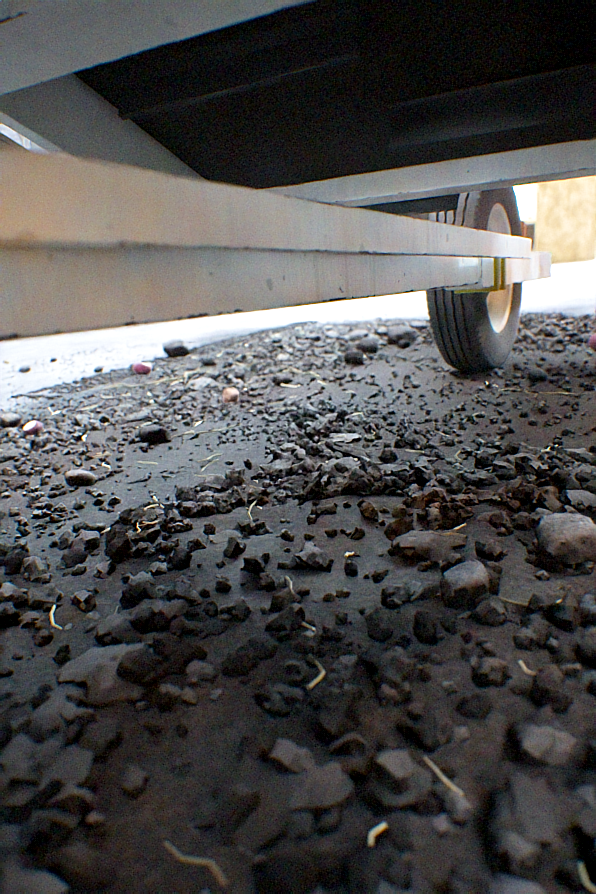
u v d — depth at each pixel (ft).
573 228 37.936
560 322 8.346
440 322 5.424
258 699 1.533
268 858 1.140
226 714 1.542
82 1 1.429
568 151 1.974
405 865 1.117
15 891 1.061
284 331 11.426
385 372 6.370
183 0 1.391
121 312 1.301
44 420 5.448
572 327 7.785
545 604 1.855
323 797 1.232
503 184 2.205
